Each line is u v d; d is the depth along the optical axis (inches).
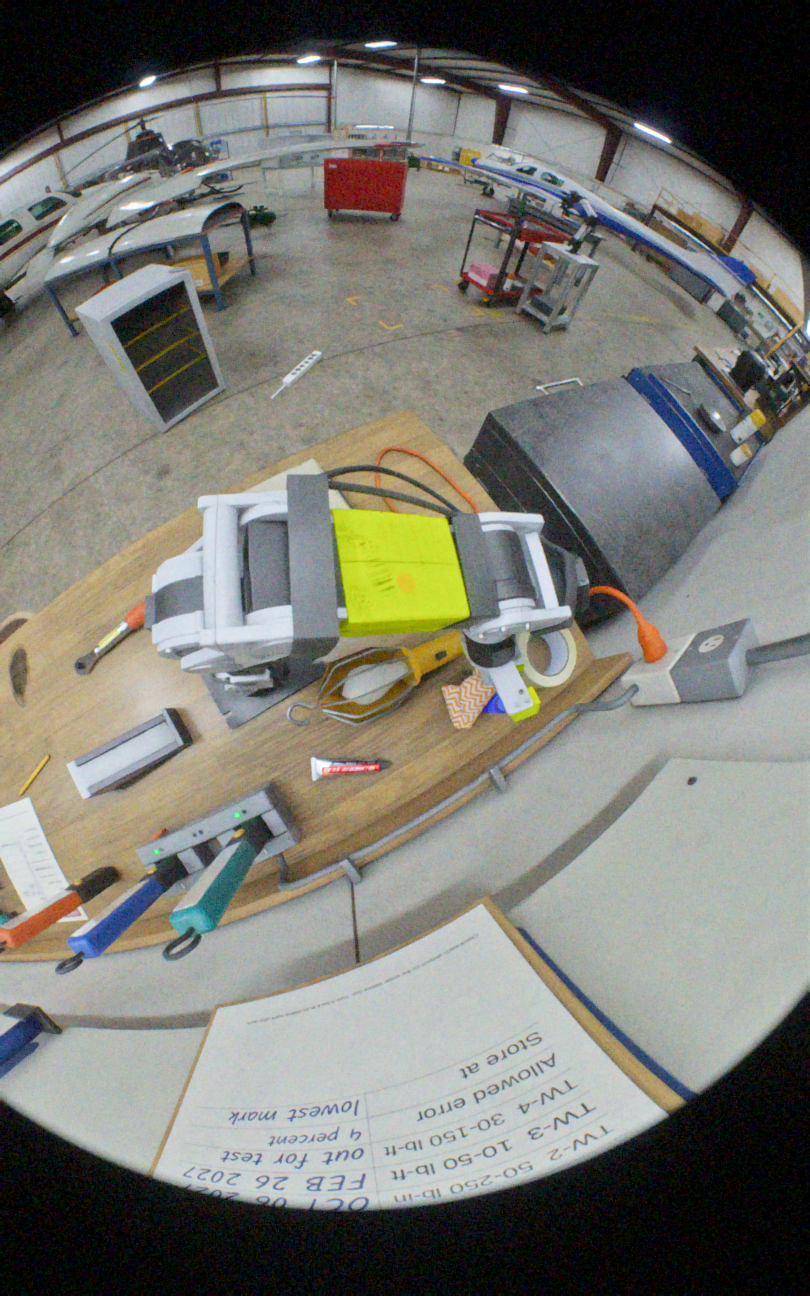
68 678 21.07
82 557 61.47
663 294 128.02
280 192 126.15
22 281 127.18
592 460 24.61
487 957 5.07
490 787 17.25
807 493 10.45
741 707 7.35
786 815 2.56
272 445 67.32
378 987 5.52
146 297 38.01
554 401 26.07
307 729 20.89
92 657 20.80
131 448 67.53
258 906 15.22
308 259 90.97
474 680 18.02
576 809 10.59
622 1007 2.21
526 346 79.48
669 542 23.20
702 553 25.27
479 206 138.93
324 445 25.34
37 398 74.29
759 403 37.12
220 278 74.11
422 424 26.08
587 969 3.64
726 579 16.16
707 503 24.75
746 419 24.88
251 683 15.44
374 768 19.60
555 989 3.32
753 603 11.04
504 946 5.14
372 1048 3.58
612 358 83.00
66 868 17.75
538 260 60.39
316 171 179.86
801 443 16.12
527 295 75.49
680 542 23.29
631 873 5.30
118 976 10.56
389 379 72.60
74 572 60.74
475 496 24.63
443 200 136.23
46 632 21.75
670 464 25.46
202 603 7.66
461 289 86.38
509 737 20.14
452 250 98.63
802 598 7.02
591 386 27.23
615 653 22.67
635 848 5.93
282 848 17.05
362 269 88.58
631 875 5.24
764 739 5.34
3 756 19.37
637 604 29.40
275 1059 3.66
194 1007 7.64
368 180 81.66
